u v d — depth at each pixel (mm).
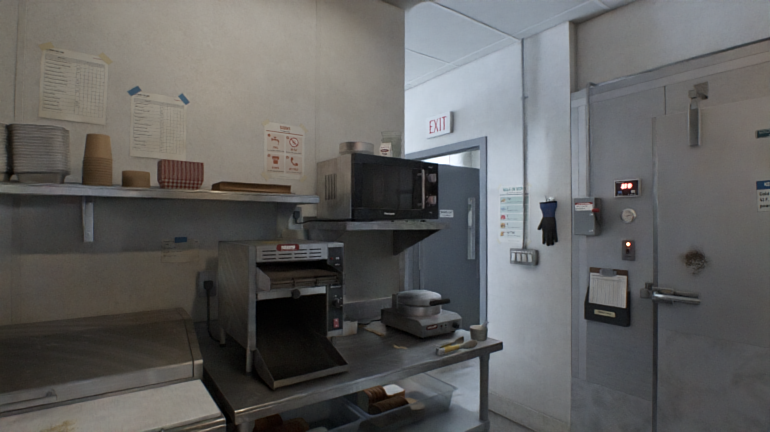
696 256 1945
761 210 1744
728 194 1843
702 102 2004
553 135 2691
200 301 1794
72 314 1522
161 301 1703
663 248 2066
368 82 2334
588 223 2415
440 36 2851
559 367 2636
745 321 1785
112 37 1605
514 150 2948
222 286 1673
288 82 2048
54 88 1495
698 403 1924
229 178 1874
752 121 1771
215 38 1841
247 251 1386
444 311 2029
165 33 1719
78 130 1539
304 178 2094
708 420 1888
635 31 2357
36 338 1251
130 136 1641
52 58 1491
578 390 2525
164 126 1715
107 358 1264
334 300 1557
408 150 3973
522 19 2599
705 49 2072
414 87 3905
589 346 2474
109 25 1599
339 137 2219
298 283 1354
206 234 1812
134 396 1213
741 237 1802
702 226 1927
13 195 1422
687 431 1958
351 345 1752
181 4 1757
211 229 1825
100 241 1579
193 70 1785
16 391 1083
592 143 2473
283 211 1929
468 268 4402
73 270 1526
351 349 1696
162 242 1708
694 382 1940
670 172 2042
